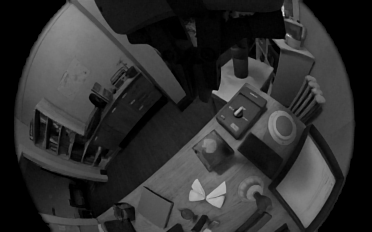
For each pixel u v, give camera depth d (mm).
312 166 101
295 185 120
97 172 1428
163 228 220
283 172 155
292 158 155
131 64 1208
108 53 875
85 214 1145
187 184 287
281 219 91
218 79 70
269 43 532
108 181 1513
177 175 313
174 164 335
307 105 339
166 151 1241
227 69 575
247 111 266
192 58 62
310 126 128
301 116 407
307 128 143
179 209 248
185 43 57
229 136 297
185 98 1275
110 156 1627
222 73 578
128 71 921
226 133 305
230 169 255
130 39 55
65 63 459
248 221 146
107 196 1364
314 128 119
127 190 1230
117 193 1287
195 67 55
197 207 238
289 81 504
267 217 103
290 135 189
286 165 165
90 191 1763
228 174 251
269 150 214
